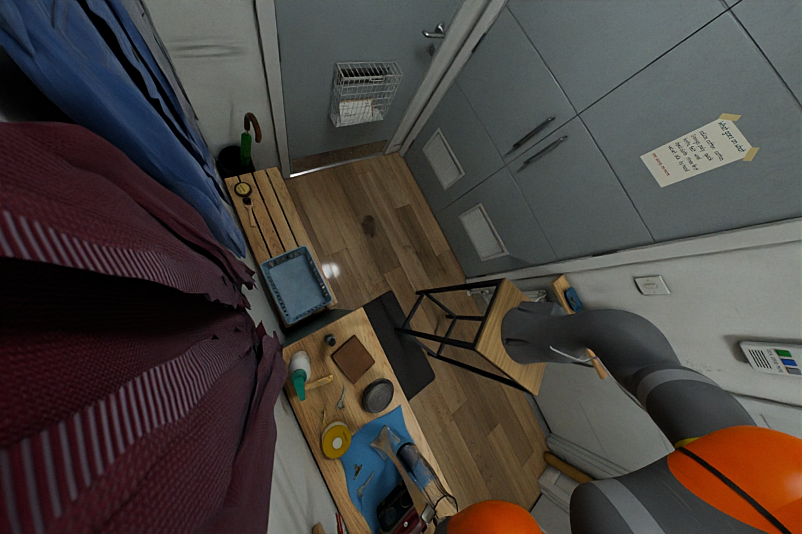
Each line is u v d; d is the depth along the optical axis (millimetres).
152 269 124
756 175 638
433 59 1246
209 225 410
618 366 580
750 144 628
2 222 68
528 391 907
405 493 579
